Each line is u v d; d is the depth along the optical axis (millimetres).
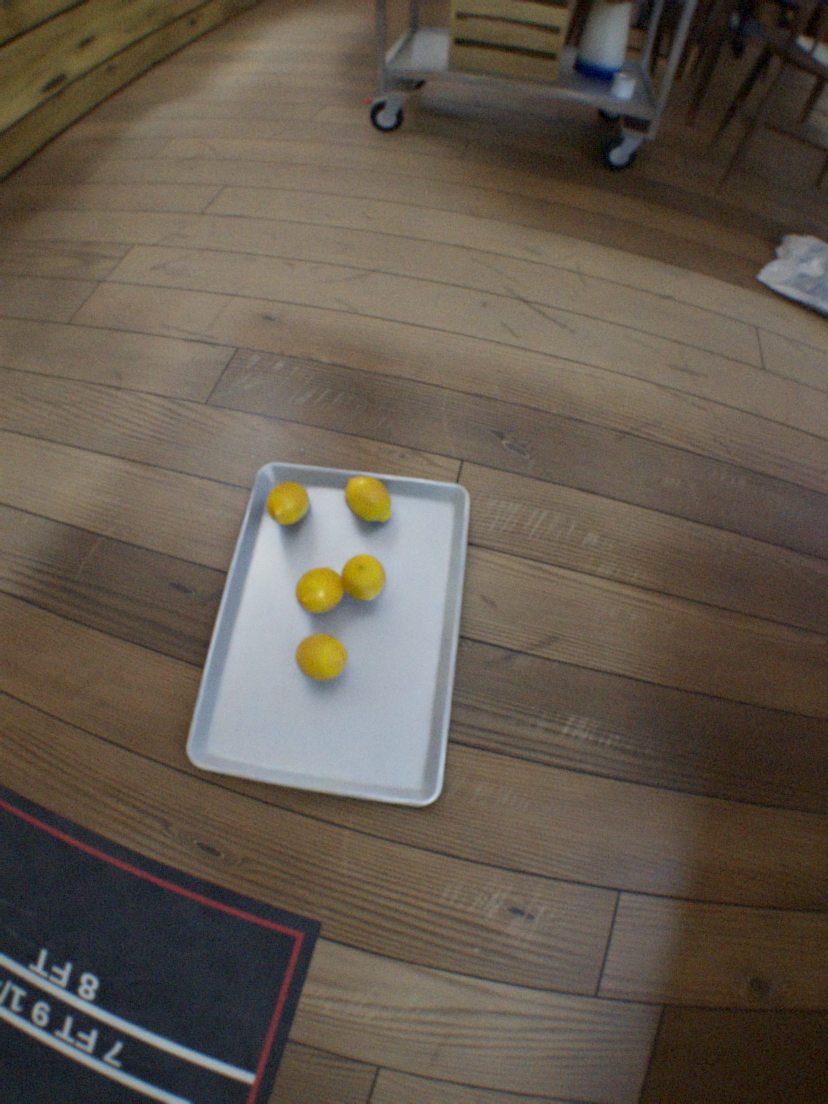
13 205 1299
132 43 1630
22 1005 516
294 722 710
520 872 630
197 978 557
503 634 769
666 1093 490
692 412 955
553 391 964
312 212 1207
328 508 850
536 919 603
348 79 1622
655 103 1175
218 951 574
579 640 765
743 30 2505
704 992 549
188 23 1834
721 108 1700
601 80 1251
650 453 910
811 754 684
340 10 2106
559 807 666
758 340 1057
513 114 1501
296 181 1277
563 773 685
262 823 652
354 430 917
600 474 888
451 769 688
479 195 1252
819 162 1564
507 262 1127
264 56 1770
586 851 640
